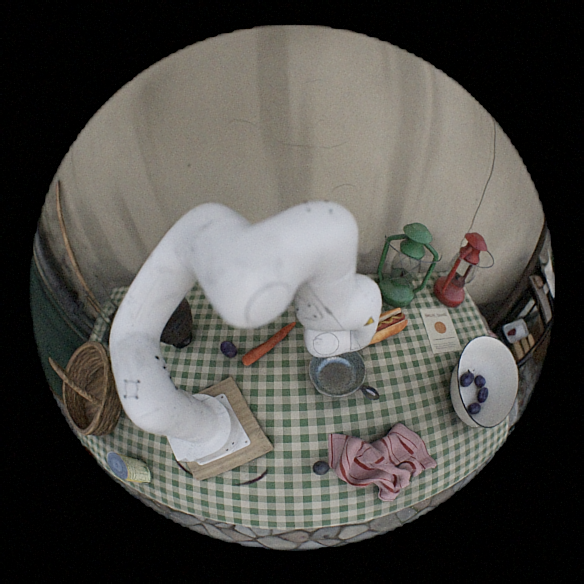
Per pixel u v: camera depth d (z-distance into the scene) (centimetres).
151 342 25.9
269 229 18.5
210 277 17.7
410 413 41.7
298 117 40.5
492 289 87.7
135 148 40.4
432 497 60.7
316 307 27.3
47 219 44.8
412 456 31.9
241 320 18.1
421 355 51.2
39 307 66.7
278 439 40.4
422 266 75.2
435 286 63.7
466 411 30.7
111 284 76.8
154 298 25.6
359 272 77.0
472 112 30.5
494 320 89.0
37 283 65.2
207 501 29.1
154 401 19.5
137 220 56.8
